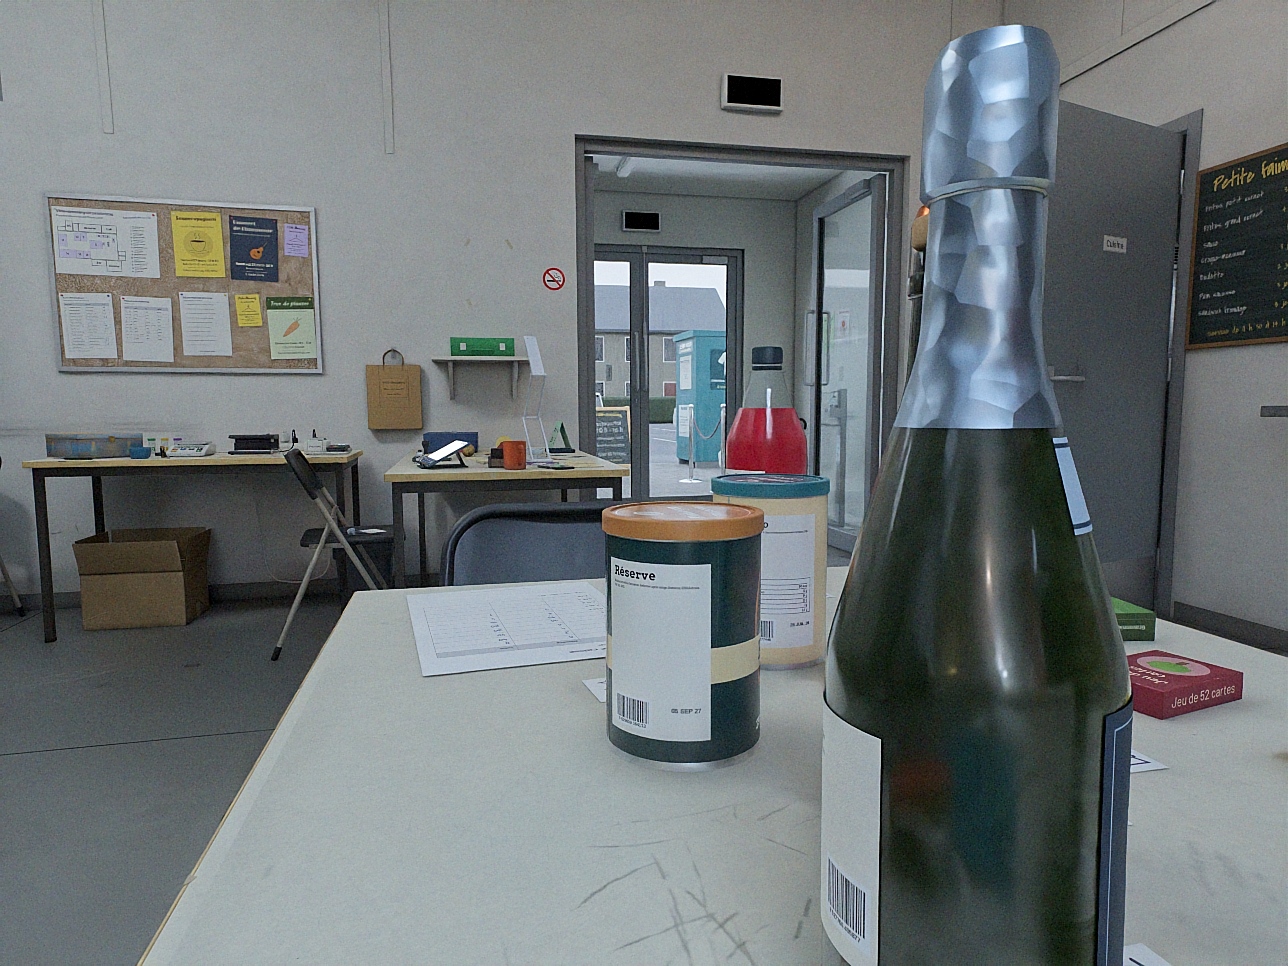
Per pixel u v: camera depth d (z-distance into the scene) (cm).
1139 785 46.7
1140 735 53.7
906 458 24.5
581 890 36.6
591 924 34.2
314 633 349.6
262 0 391.8
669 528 46.8
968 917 22.5
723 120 444.9
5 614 387.3
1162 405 368.8
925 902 23.0
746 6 441.9
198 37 387.5
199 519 406.7
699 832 41.4
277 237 401.1
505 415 434.2
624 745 49.8
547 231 430.0
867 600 24.5
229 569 411.8
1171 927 34.2
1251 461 332.4
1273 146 321.8
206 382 401.6
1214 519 348.9
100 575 355.7
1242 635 337.2
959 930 22.6
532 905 35.5
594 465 293.2
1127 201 342.5
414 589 96.7
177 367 397.2
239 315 400.6
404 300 417.8
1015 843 22.1
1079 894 22.5
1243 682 63.9
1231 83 338.3
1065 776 22.0
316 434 414.6
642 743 48.8
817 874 37.8
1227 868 38.6
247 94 394.0
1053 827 22.1
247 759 225.6
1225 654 71.0
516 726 55.2
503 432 434.8
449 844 40.5
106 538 379.8
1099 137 329.3
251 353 403.6
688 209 727.6
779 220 746.8
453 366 426.0
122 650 328.0
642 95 434.2
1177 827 42.2
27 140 376.8
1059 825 22.1
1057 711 21.8
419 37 408.0
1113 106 396.9
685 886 36.8
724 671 48.2
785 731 54.1
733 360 755.5
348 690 62.4
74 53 377.7
